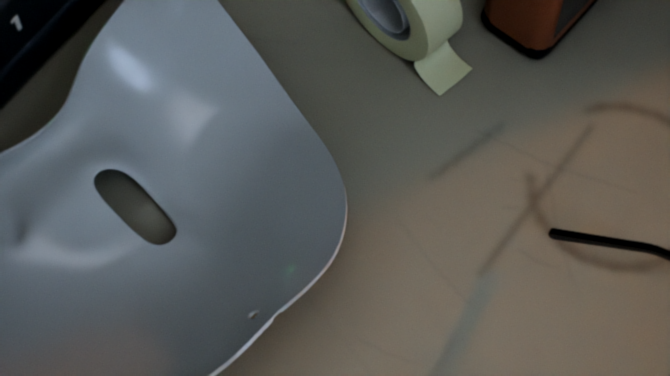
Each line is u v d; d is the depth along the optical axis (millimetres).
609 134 584
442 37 572
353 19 608
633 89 593
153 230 566
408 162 579
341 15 609
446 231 566
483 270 558
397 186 574
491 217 568
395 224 567
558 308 551
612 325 548
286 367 541
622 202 571
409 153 581
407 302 553
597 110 589
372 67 598
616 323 549
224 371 541
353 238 564
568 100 591
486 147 582
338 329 548
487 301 553
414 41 575
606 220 568
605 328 548
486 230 566
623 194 572
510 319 550
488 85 594
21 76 585
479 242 563
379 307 552
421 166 578
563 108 589
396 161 579
